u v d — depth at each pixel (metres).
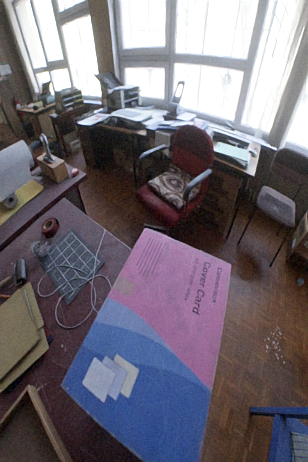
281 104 1.341
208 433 0.864
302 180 1.339
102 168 2.743
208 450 0.815
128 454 0.349
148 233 0.562
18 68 3.742
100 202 2.186
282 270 1.546
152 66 2.052
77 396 0.295
